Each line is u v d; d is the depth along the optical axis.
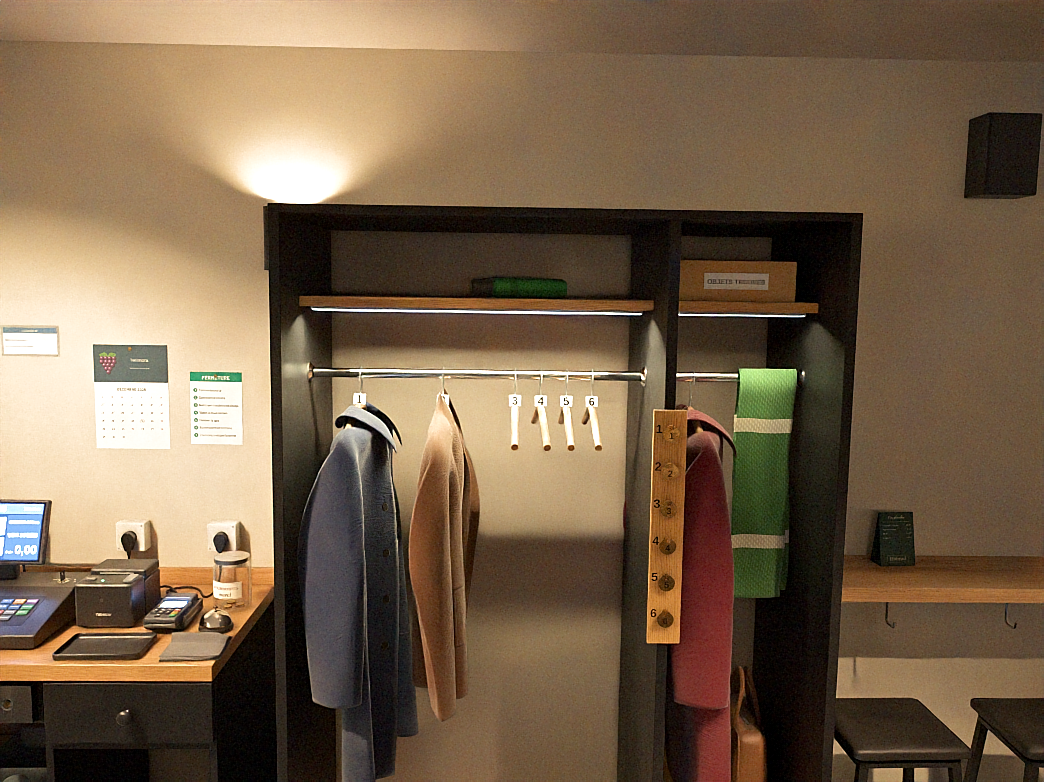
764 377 2.257
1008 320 2.602
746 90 2.511
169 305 2.541
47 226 2.508
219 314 2.547
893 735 2.190
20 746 2.562
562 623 2.661
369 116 2.495
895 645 2.706
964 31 2.238
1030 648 2.718
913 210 2.560
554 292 2.260
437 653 2.007
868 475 2.645
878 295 2.585
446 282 2.540
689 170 2.532
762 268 2.209
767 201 2.547
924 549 2.674
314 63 2.475
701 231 2.340
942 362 2.612
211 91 2.477
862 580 2.430
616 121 2.512
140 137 2.487
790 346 2.371
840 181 2.546
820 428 2.142
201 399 2.571
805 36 2.302
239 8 2.138
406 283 2.538
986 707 2.364
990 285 2.589
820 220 1.961
